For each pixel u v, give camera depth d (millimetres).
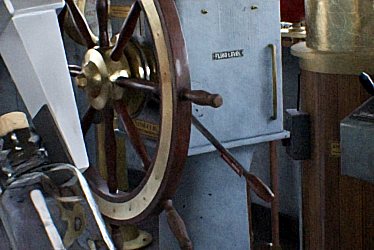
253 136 2578
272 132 2612
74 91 5485
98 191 2611
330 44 2881
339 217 2944
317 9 2907
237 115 2538
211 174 2595
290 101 4142
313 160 2997
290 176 4217
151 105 2567
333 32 2865
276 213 2798
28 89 409
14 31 407
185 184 2603
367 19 2801
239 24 2502
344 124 1905
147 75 2452
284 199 4279
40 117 402
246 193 2710
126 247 4185
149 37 2525
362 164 1875
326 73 2886
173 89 2186
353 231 2923
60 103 400
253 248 4168
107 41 2492
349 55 2793
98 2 2470
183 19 2406
